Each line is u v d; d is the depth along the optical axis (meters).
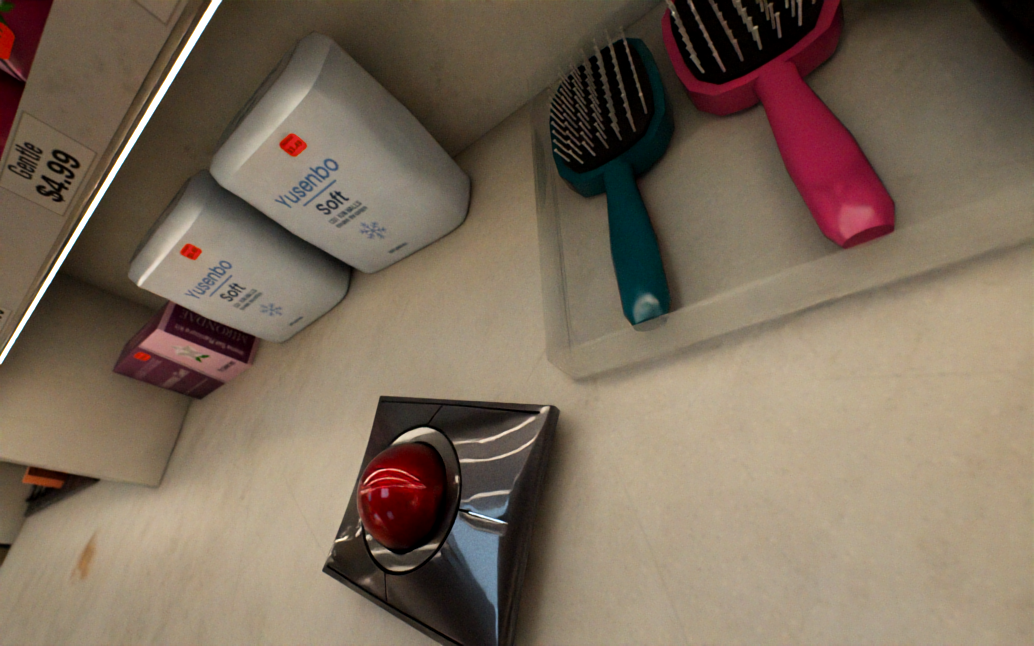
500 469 0.219
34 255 0.251
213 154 0.353
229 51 0.366
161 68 0.165
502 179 0.374
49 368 0.564
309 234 0.400
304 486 0.376
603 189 0.281
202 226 0.384
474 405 0.251
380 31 0.351
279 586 0.341
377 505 0.221
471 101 0.397
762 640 0.152
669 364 0.213
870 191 0.169
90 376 0.593
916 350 0.157
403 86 0.387
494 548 0.204
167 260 0.412
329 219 0.380
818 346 0.177
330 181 0.343
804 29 0.216
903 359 0.158
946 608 0.129
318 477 0.368
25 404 0.537
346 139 0.312
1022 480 0.130
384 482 0.223
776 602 0.153
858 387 0.163
